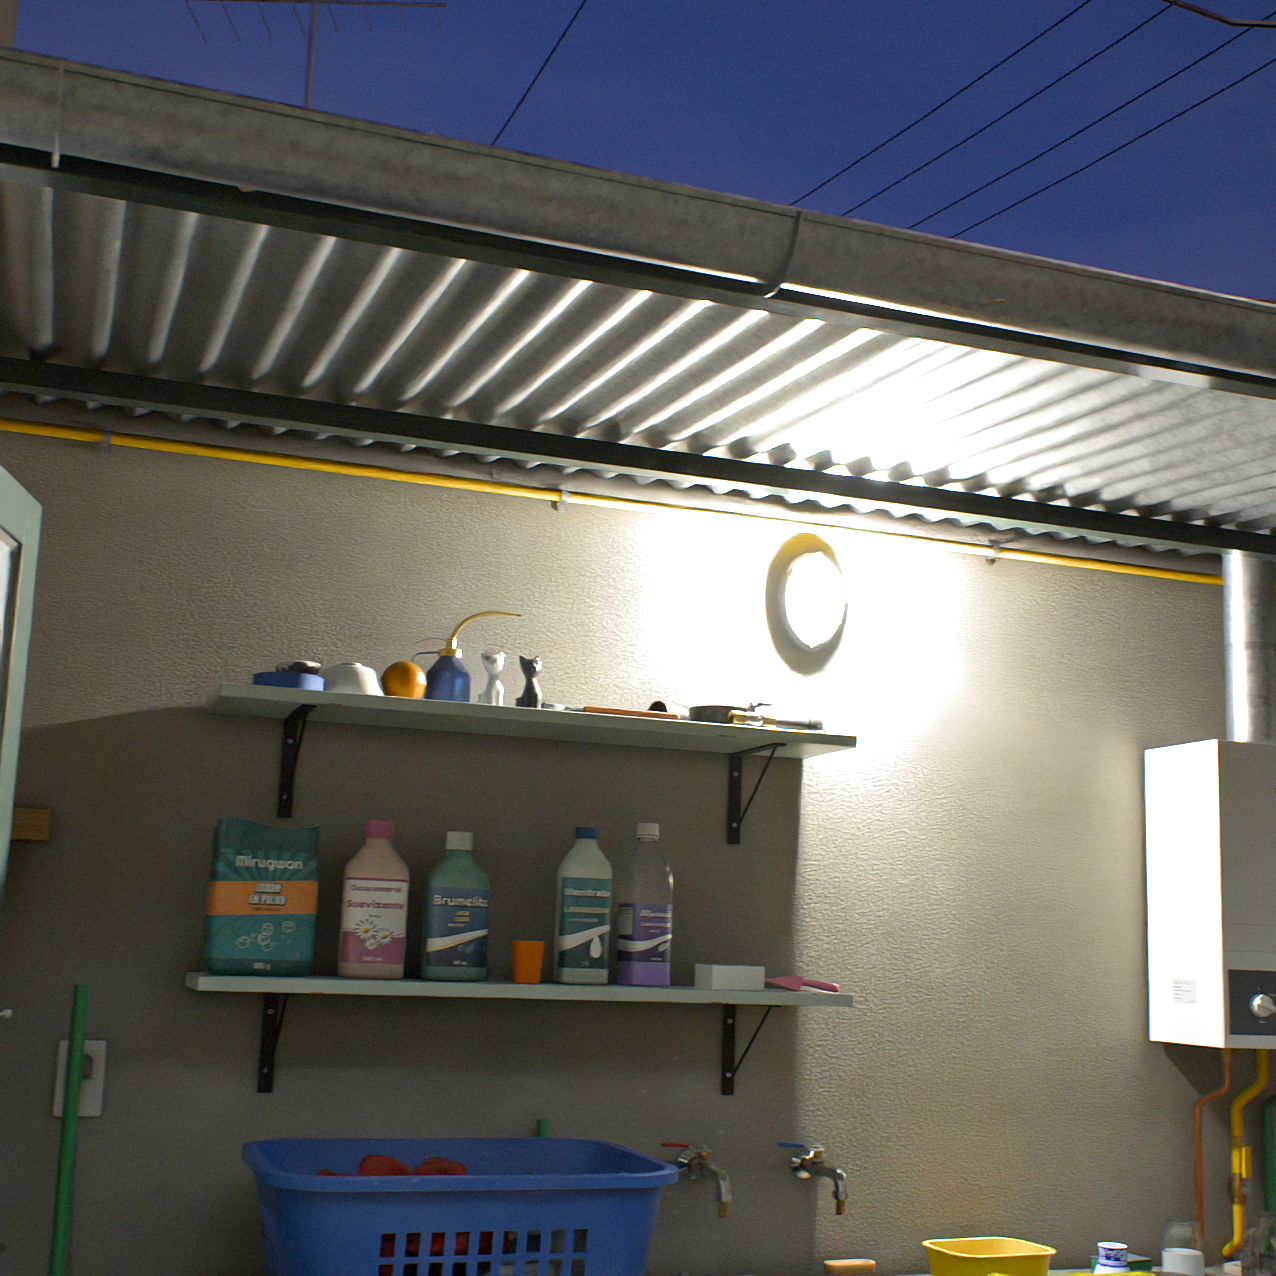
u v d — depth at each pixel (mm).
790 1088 2998
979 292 1727
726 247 1637
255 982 2499
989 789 3230
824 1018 3041
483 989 2614
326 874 2776
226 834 2583
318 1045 2730
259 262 1985
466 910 2711
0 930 2594
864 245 1672
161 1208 2612
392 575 2891
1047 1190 3142
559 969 2757
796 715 3113
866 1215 3011
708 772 3036
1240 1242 3214
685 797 3013
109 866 2662
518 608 2960
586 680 2983
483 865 2869
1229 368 1879
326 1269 2191
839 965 3066
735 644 3093
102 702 2696
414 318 2133
